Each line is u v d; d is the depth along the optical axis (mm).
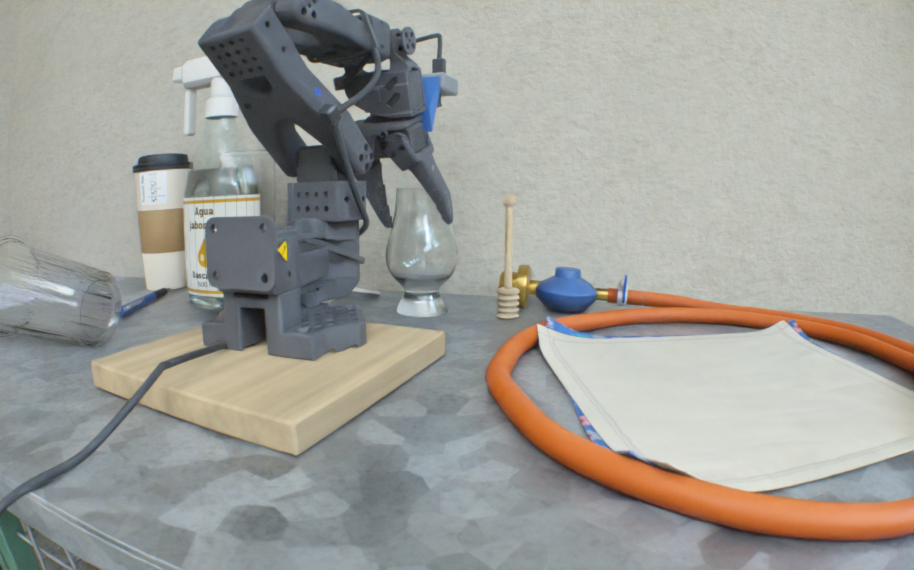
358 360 310
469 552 164
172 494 185
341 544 166
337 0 579
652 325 463
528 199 571
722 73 495
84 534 155
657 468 189
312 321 334
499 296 490
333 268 391
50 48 712
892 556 124
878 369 313
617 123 534
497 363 319
